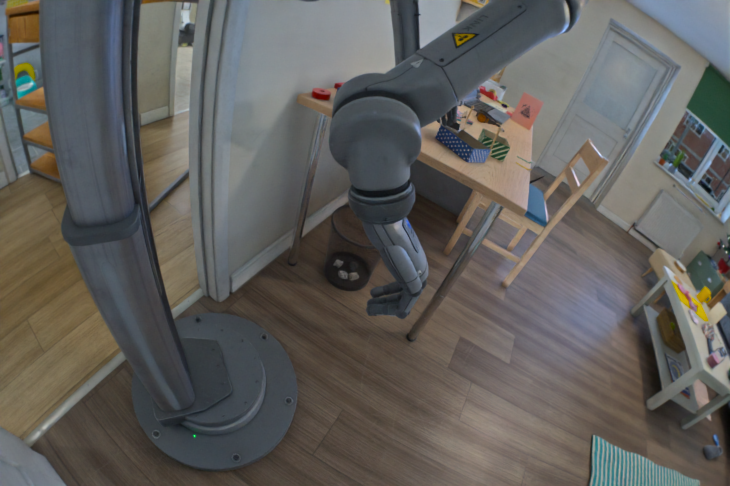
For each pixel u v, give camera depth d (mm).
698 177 2684
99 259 320
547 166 3745
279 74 810
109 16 182
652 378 1509
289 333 1149
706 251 2835
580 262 2273
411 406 1069
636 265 2694
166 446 677
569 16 231
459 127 968
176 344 604
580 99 3148
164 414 659
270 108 864
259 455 761
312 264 1441
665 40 2124
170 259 1201
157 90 1844
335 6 819
